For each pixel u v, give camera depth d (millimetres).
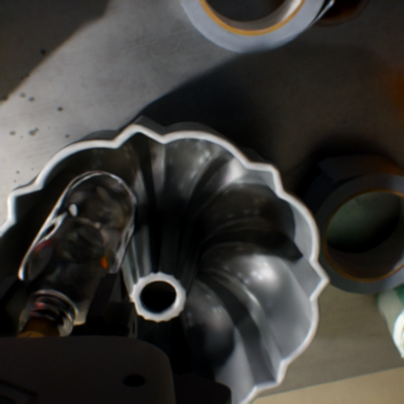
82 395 144
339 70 490
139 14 465
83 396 143
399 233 540
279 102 498
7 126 496
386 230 552
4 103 488
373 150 520
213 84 490
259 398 644
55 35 468
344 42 481
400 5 471
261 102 498
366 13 473
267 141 512
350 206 540
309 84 493
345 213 543
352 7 469
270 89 494
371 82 495
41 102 489
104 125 499
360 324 594
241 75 488
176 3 463
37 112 492
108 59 478
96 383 148
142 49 476
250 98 496
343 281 519
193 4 420
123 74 483
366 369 617
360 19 474
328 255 508
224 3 464
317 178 522
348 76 492
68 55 475
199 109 498
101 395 144
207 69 485
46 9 460
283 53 482
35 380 149
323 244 503
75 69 480
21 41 469
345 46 482
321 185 508
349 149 518
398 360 614
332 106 502
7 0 456
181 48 477
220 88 491
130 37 472
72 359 158
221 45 432
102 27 467
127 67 481
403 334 505
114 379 150
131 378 153
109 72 482
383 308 554
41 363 157
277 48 480
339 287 521
